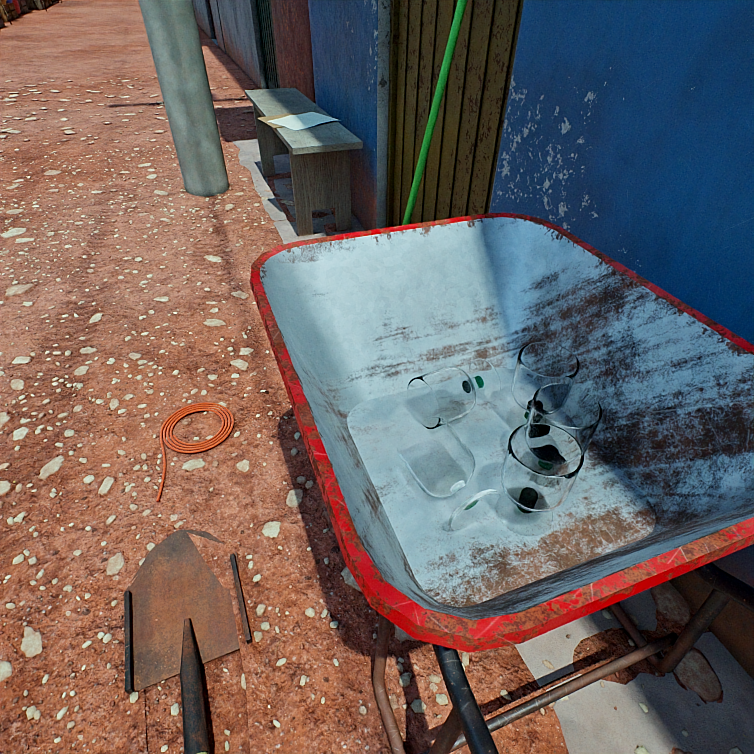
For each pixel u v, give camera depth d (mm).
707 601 696
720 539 434
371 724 830
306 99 2635
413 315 948
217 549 1067
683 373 722
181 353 1614
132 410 1406
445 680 571
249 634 916
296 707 847
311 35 2522
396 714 841
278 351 637
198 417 1390
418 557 673
